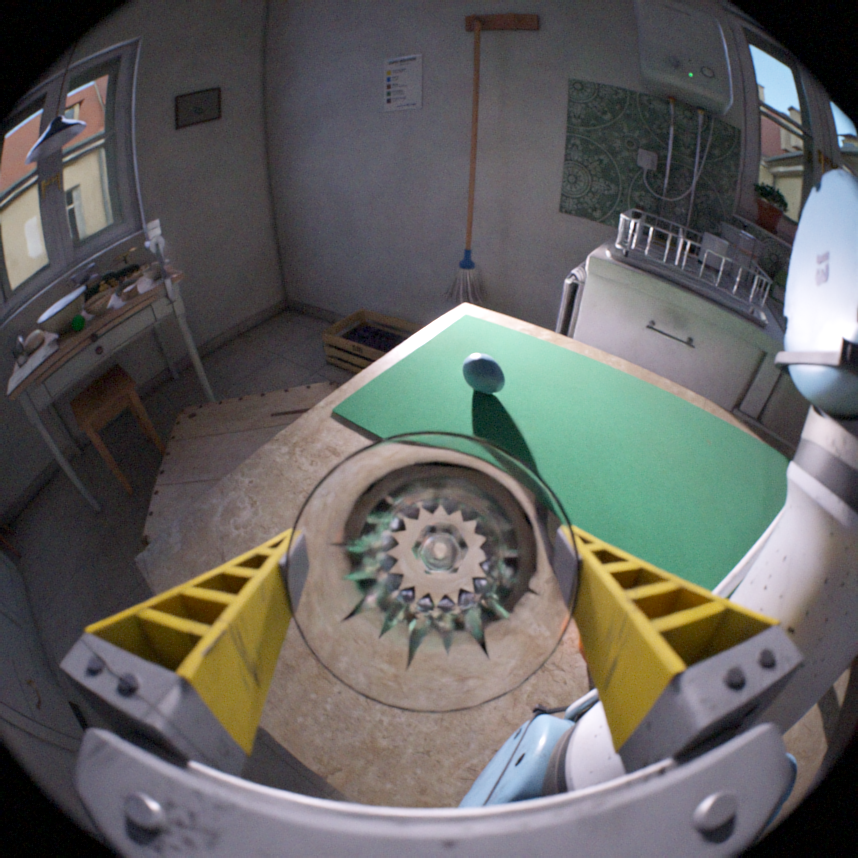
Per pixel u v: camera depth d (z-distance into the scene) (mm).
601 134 873
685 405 605
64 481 1310
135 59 541
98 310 967
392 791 217
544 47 712
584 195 1070
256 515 442
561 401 602
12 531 990
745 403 656
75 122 411
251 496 463
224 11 657
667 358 745
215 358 2075
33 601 781
